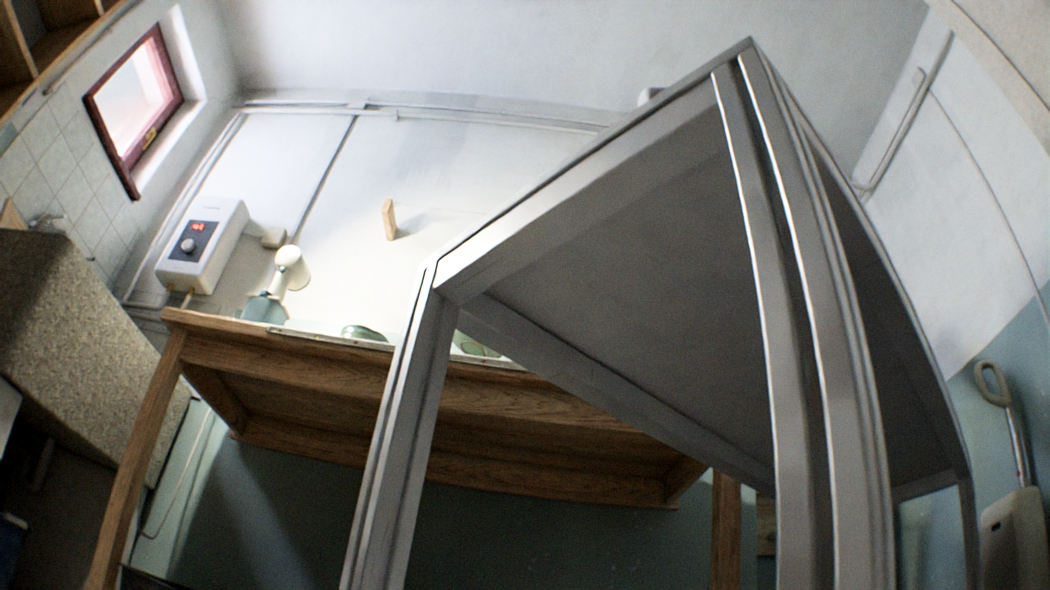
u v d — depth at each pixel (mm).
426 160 2133
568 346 669
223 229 1756
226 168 2097
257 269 1802
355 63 2308
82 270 950
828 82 2030
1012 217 1229
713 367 679
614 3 1949
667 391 743
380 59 2285
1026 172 1144
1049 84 645
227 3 2032
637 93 2286
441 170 2101
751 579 1289
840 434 183
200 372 1195
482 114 2315
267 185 2040
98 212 1565
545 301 611
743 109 316
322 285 1776
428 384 513
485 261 507
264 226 1916
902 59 1822
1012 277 1227
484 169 2111
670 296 576
